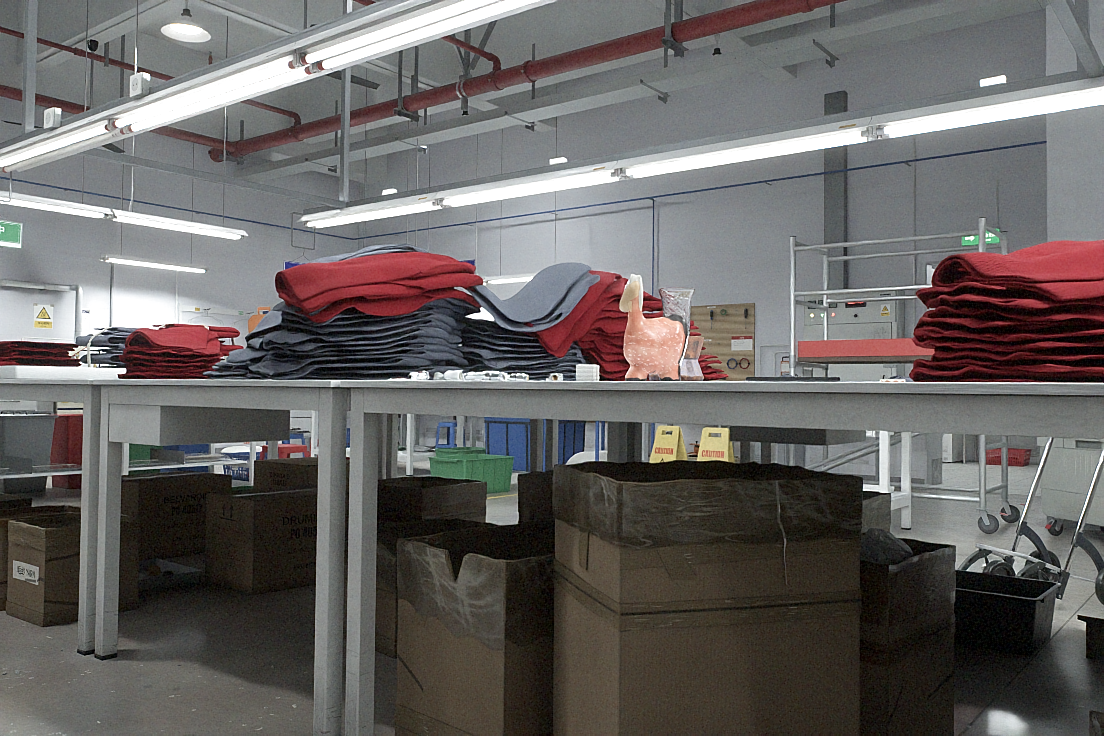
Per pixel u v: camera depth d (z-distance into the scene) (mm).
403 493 4721
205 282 11539
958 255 1572
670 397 1691
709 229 9928
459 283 2818
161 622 3405
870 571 2082
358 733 2195
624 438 3119
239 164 11937
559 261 11179
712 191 9919
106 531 2938
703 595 1685
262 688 2673
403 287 2700
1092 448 5416
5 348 4709
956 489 6528
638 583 1653
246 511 3909
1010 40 8136
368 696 2220
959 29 8404
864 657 2087
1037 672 2914
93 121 3801
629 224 10567
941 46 8497
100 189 10503
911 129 3613
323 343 2568
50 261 10063
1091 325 1619
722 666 1693
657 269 10318
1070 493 5564
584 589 1820
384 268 2717
